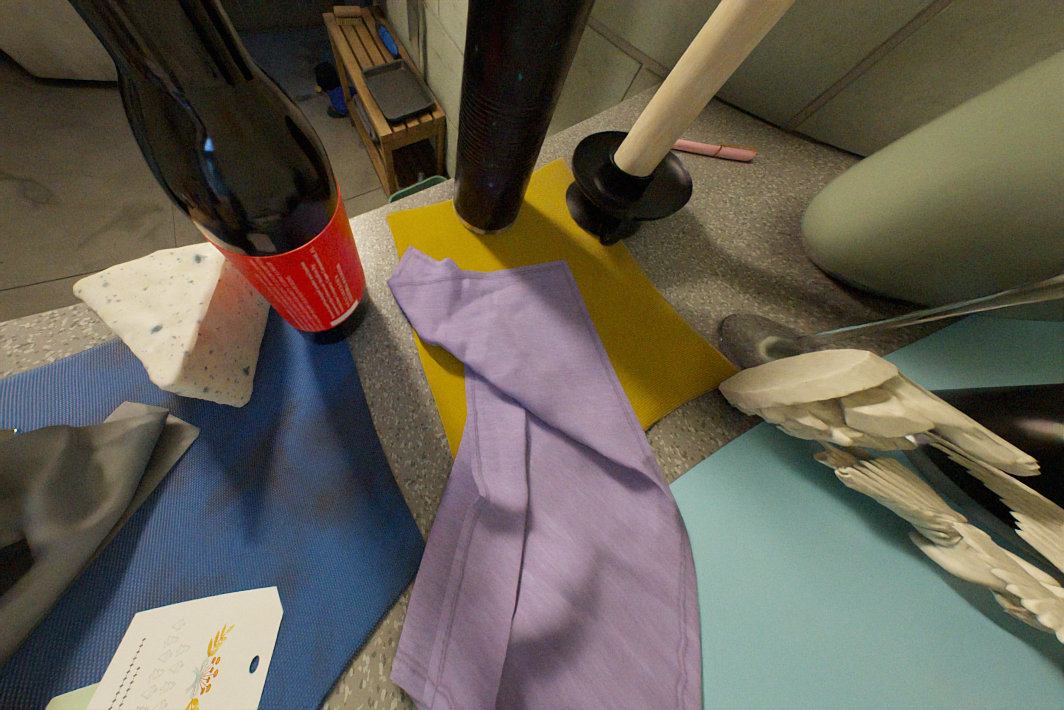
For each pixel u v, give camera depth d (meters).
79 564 0.188
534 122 0.225
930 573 0.217
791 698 0.187
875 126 0.369
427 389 0.244
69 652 0.184
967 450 0.198
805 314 0.291
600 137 0.345
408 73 1.316
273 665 0.176
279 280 0.167
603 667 0.180
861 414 0.201
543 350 0.261
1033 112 0.238
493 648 0.169
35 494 0.176
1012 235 0.241
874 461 0.211
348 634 0.180
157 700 0.173
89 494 0.191
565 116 0.660
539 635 0.172
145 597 0.190
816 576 0.209
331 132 1.864
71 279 1.313
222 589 0.189
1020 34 0.324
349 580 0.189
